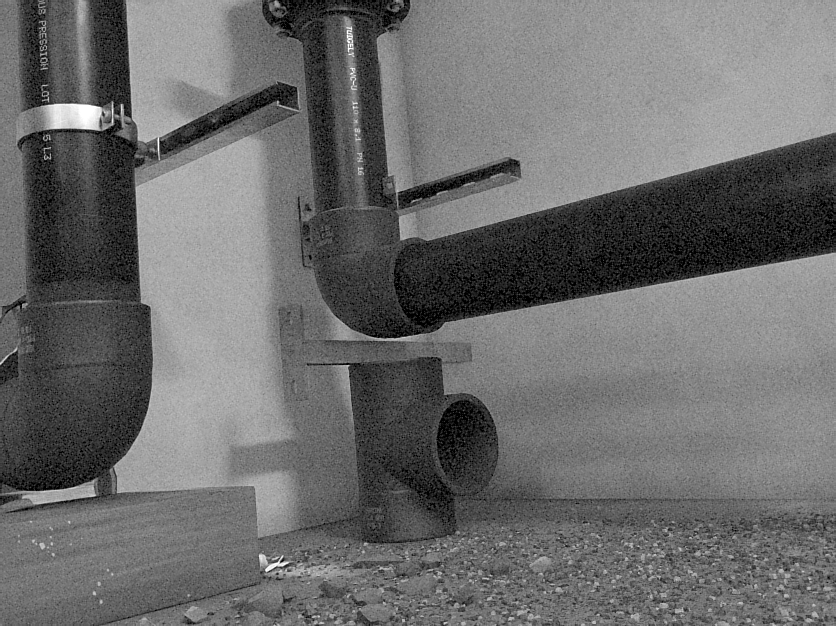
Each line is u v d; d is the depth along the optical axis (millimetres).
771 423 1175
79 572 729
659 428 1282
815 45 1157
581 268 900
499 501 1428
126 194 868
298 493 1301
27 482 860
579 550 885
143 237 1160
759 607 602
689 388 1254
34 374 803
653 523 1036
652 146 1308
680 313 1267
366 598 709
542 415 1420
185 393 1174
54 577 713
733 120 1226
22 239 1032
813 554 765
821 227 748
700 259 826
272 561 972
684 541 893
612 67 1359
